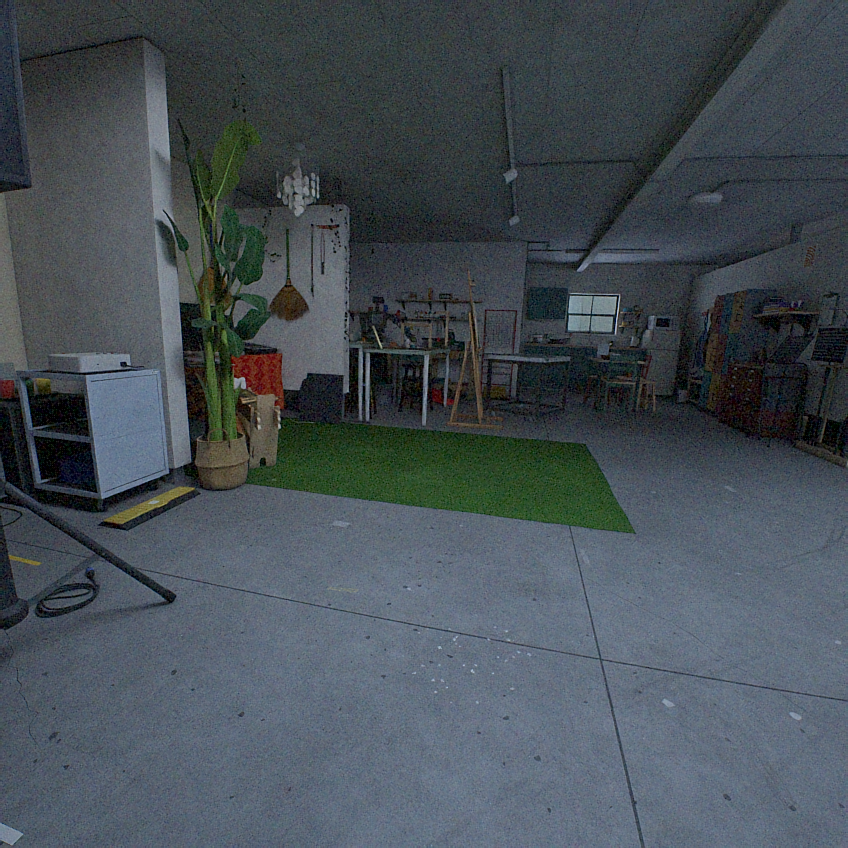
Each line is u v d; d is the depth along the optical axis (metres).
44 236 2.527
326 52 2.261
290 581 1.702
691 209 4.678
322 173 4.072
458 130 3.109
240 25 2.061
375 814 0.875
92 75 2.247
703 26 1.936
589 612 1.574
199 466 2.551
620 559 1.967
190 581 1.670
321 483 2.801
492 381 7.190
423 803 0.901
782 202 4.269
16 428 2.186
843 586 1.780
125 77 2.204
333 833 0.836
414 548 2.007
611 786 0.946
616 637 1.442
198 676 1.212
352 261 7.350
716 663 1.330
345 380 4.633
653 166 3.551
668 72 2.301
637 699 1.188
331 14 1.976
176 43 2.200
